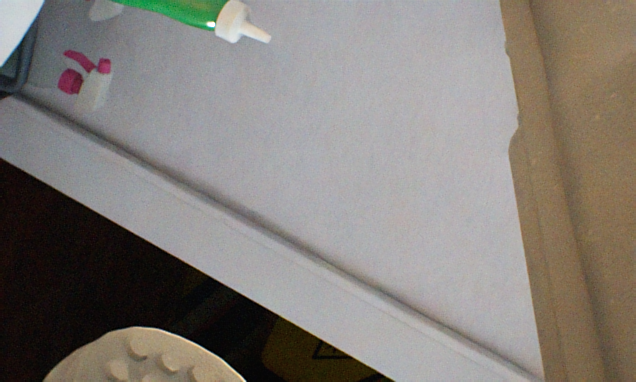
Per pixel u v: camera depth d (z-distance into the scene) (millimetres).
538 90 92
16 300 2474
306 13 1667
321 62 1683
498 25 1556
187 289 3296
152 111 1834
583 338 77
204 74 1771
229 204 1832
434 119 1640
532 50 95
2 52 1199
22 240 2381
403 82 1640
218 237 1842
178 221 1865
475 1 1558
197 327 3512
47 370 2760
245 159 1792
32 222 2382
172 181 1848
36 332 2622
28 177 2289
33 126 1923
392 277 1753
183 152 1835
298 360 4183
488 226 1660
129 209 1897
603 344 74
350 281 1766
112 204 1909
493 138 1612
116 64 1832
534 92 93
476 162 1635
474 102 1606
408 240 1721
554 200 85
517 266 1662
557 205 85
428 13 1591
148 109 1835
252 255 1827
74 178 1923
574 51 90
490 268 1681
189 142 1824
